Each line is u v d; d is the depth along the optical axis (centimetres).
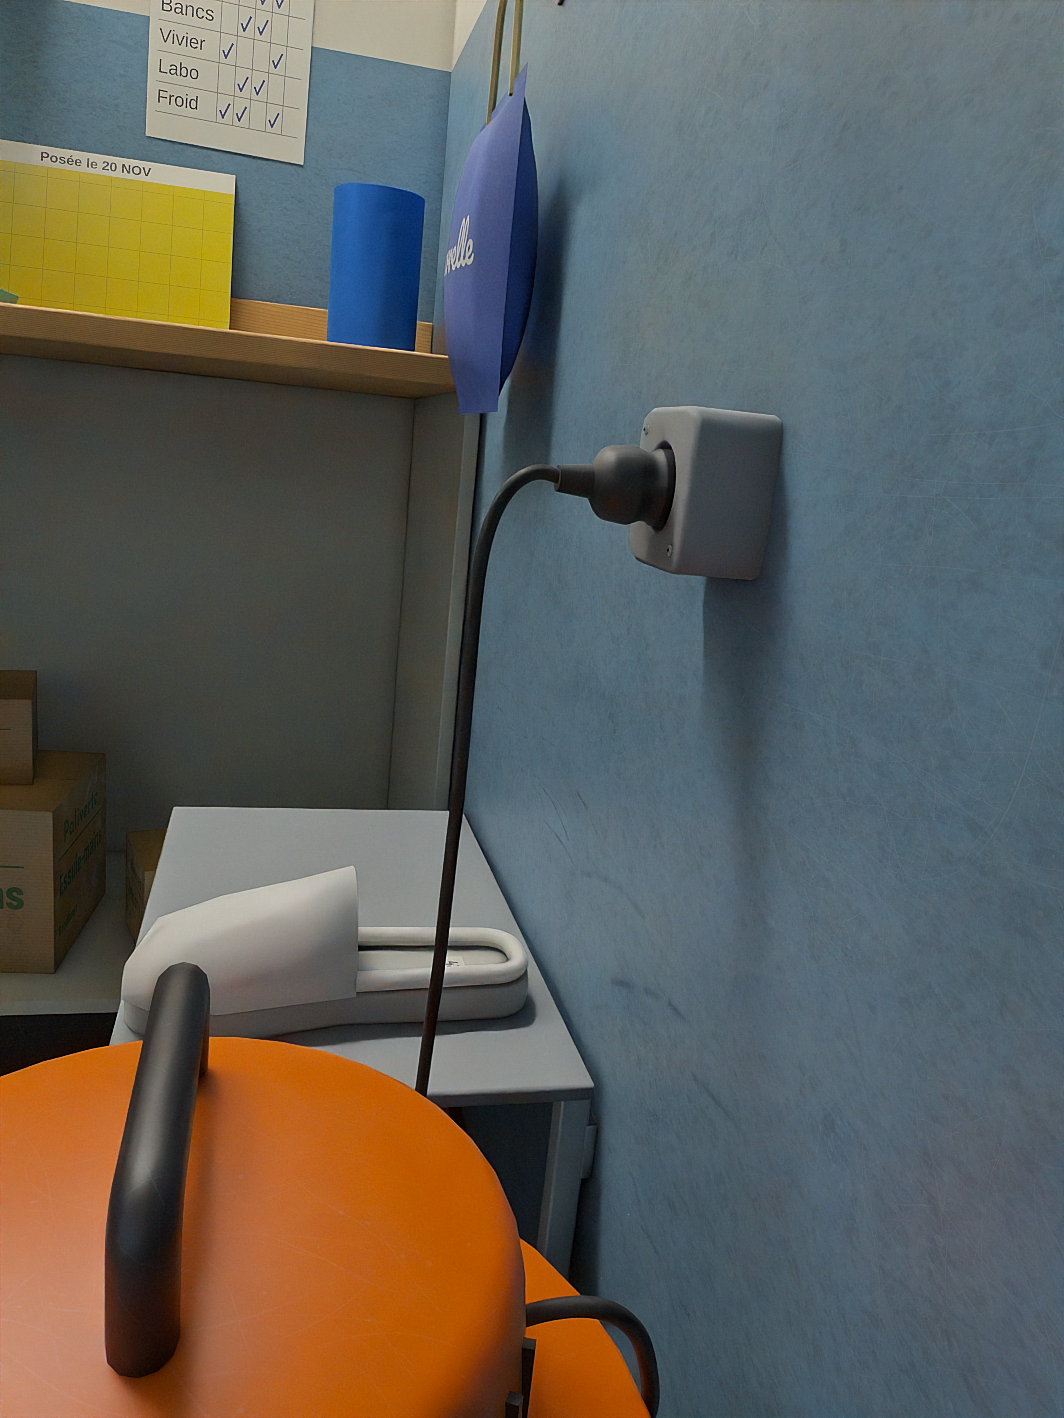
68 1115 35.0
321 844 103.7
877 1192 38.4
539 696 88.6
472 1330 29.7
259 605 162.3
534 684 90.4
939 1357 34.6
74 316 103.7
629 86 71.3
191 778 166.7
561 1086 68.1
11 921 127.2
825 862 42.8
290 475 158.5
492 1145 99.3
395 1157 35.1
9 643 155.6
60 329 103.7
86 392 149.5
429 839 107.9
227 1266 29.4
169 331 105.9
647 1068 61.1
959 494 35.3
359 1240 31.0
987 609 33.7
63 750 161.3
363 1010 72.3
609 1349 41.6
